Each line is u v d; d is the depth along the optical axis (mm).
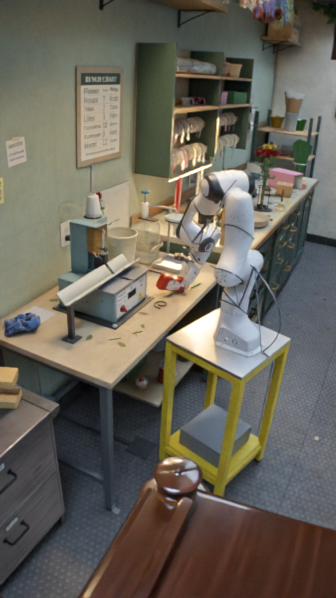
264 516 543
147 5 2272
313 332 3480
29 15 1591
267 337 1945
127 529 536
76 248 1994
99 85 2104
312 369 3039
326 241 5266
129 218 2729
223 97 3111
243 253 1684
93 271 1927
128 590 448
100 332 1878
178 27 2627
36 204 1957
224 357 1799
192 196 3498
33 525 1629
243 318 1831
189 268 2149
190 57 2855
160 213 3058
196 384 2857
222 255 1717
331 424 2548
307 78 4627
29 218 1940
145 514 542
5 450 1343
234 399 1748
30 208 1928
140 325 1942
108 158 2348
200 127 2935
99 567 487
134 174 2646
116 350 1766
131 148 2540
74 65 1914
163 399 2062
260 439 2206
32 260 2030
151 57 2278
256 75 4212
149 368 2630
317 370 3030
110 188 2446
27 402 1553
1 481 1389
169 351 1924
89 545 1808
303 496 2080
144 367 2636
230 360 1782
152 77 2322
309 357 3169
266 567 477
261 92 4486
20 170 1811
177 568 475
